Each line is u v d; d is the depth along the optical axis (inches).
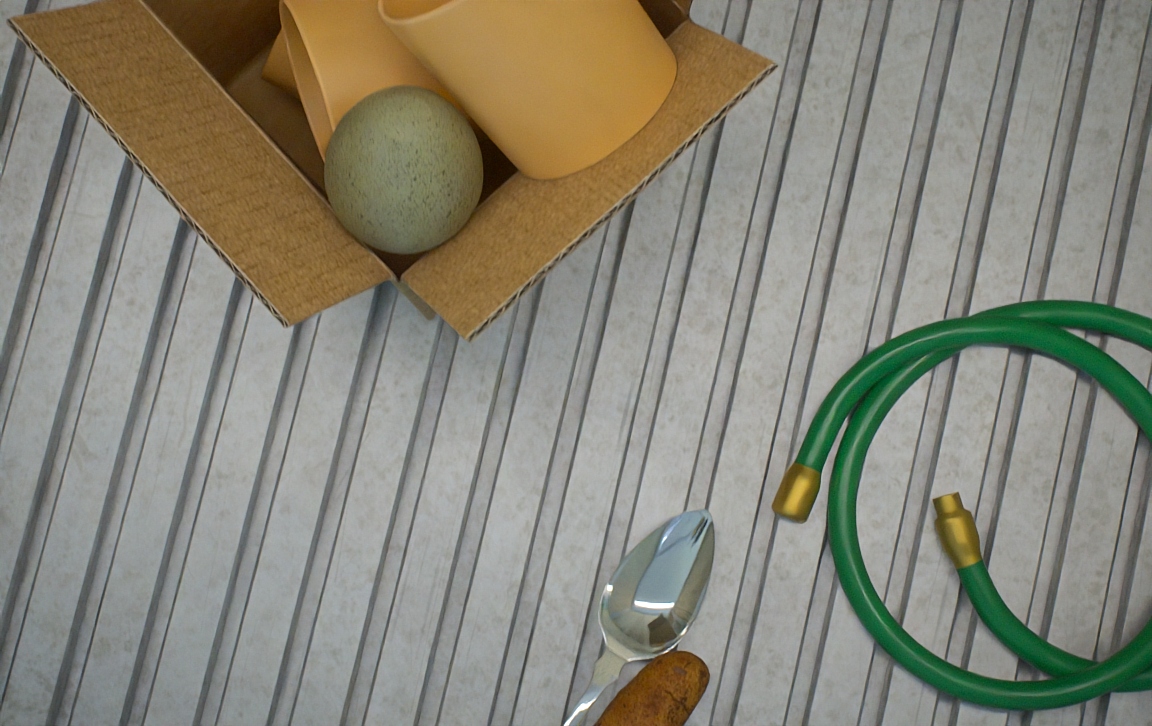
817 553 35.75
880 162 36.69
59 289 36.57
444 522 35.91
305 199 29.76
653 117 28.86
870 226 36.54
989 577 35.18
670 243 36.54
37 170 36.87
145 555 35.90
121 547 35.93
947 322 35.36
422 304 33.71
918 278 36.40
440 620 35.72
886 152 36.72
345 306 36.46
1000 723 35.32
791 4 37.11
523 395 36.20
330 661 35.61
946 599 35.62
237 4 34.25
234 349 36.86
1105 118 36.75
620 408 36.15
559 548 35.83
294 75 32.95
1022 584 35.64
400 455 36.08
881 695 35.79
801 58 37.46
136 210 36.75
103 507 36.04
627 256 36.52
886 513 35.83
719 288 36.42
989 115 37.26
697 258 36.50
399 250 29.56
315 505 35.98
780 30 37.05
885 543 35.76
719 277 36.44
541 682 35.51
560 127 28.48
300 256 28.59
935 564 35.70
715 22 37.09
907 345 35.34
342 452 36.58
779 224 36.56
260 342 36.39
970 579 35.10
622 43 28.39
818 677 35.46
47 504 36.52
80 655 36.15
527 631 36.10
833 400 35.52
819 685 35.44
